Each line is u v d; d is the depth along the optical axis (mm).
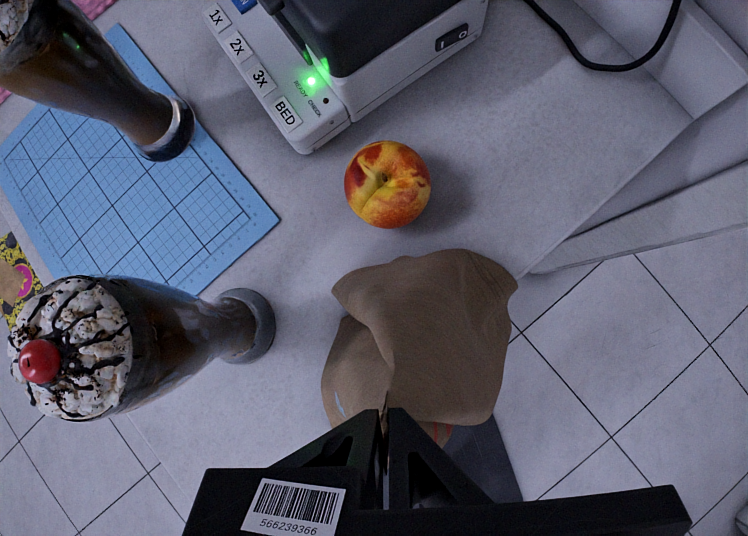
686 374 1148
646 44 331
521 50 368
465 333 242
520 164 361
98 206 402
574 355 1192
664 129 348
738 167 344
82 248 401
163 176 396
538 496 1174
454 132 370
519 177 360
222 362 379
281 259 380
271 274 380
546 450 1182
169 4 414
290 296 376
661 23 302
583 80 359
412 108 375
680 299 1166
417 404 141
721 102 324
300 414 368
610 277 1195
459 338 223
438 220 366
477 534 64
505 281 352
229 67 400
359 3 245
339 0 246
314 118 339
